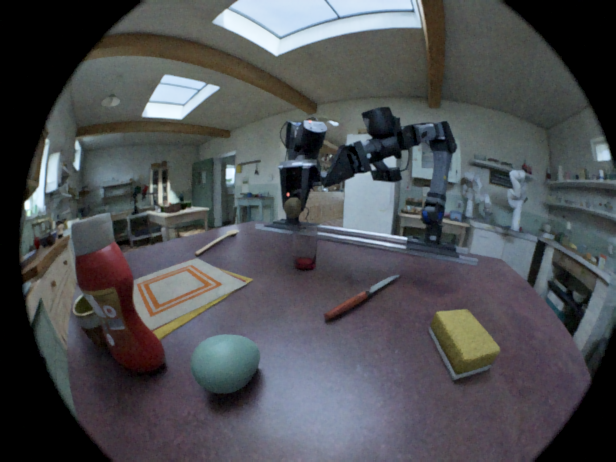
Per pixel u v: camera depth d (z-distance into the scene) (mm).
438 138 477
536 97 574
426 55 1020
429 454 67
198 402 113
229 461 63
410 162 2344
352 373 178
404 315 281
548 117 675
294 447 91
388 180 399
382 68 1483
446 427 90
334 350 214
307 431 108
